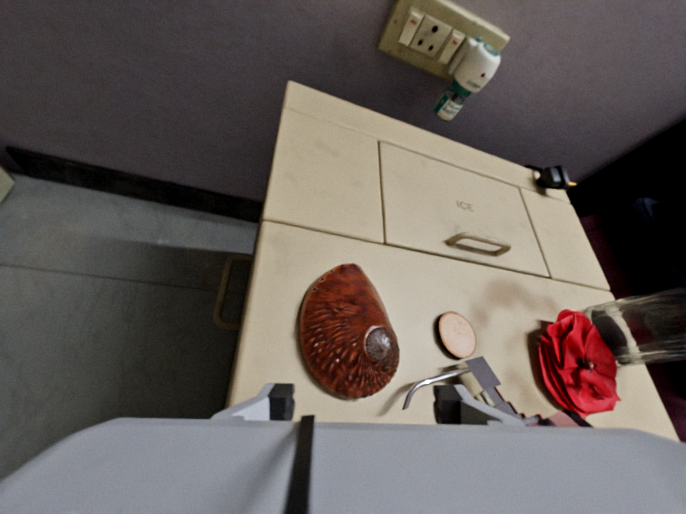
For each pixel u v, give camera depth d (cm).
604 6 40.2
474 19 39.1
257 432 9.1
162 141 62.2
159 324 67.6
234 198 78.6
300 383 21.8
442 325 28.3
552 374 29.9
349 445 8.5
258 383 20.8
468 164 44.8
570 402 29.4
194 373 65.8
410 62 44.0
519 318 33.8
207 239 80.9
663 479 7.1
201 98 53.1
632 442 8.4
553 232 45.2
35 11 41.3
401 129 42.3
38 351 57.8
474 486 7.0
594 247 66.9
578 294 40.3
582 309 39.1
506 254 38.4
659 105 53.5
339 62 47.2
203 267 77.1
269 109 55.0
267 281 24.4
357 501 6.6
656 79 49.2
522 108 54.3
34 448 51.9
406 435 8.9
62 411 55.3
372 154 37.2
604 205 65.5
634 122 56.8
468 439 8.6
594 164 67.0
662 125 57.4
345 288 25.0
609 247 65.2
